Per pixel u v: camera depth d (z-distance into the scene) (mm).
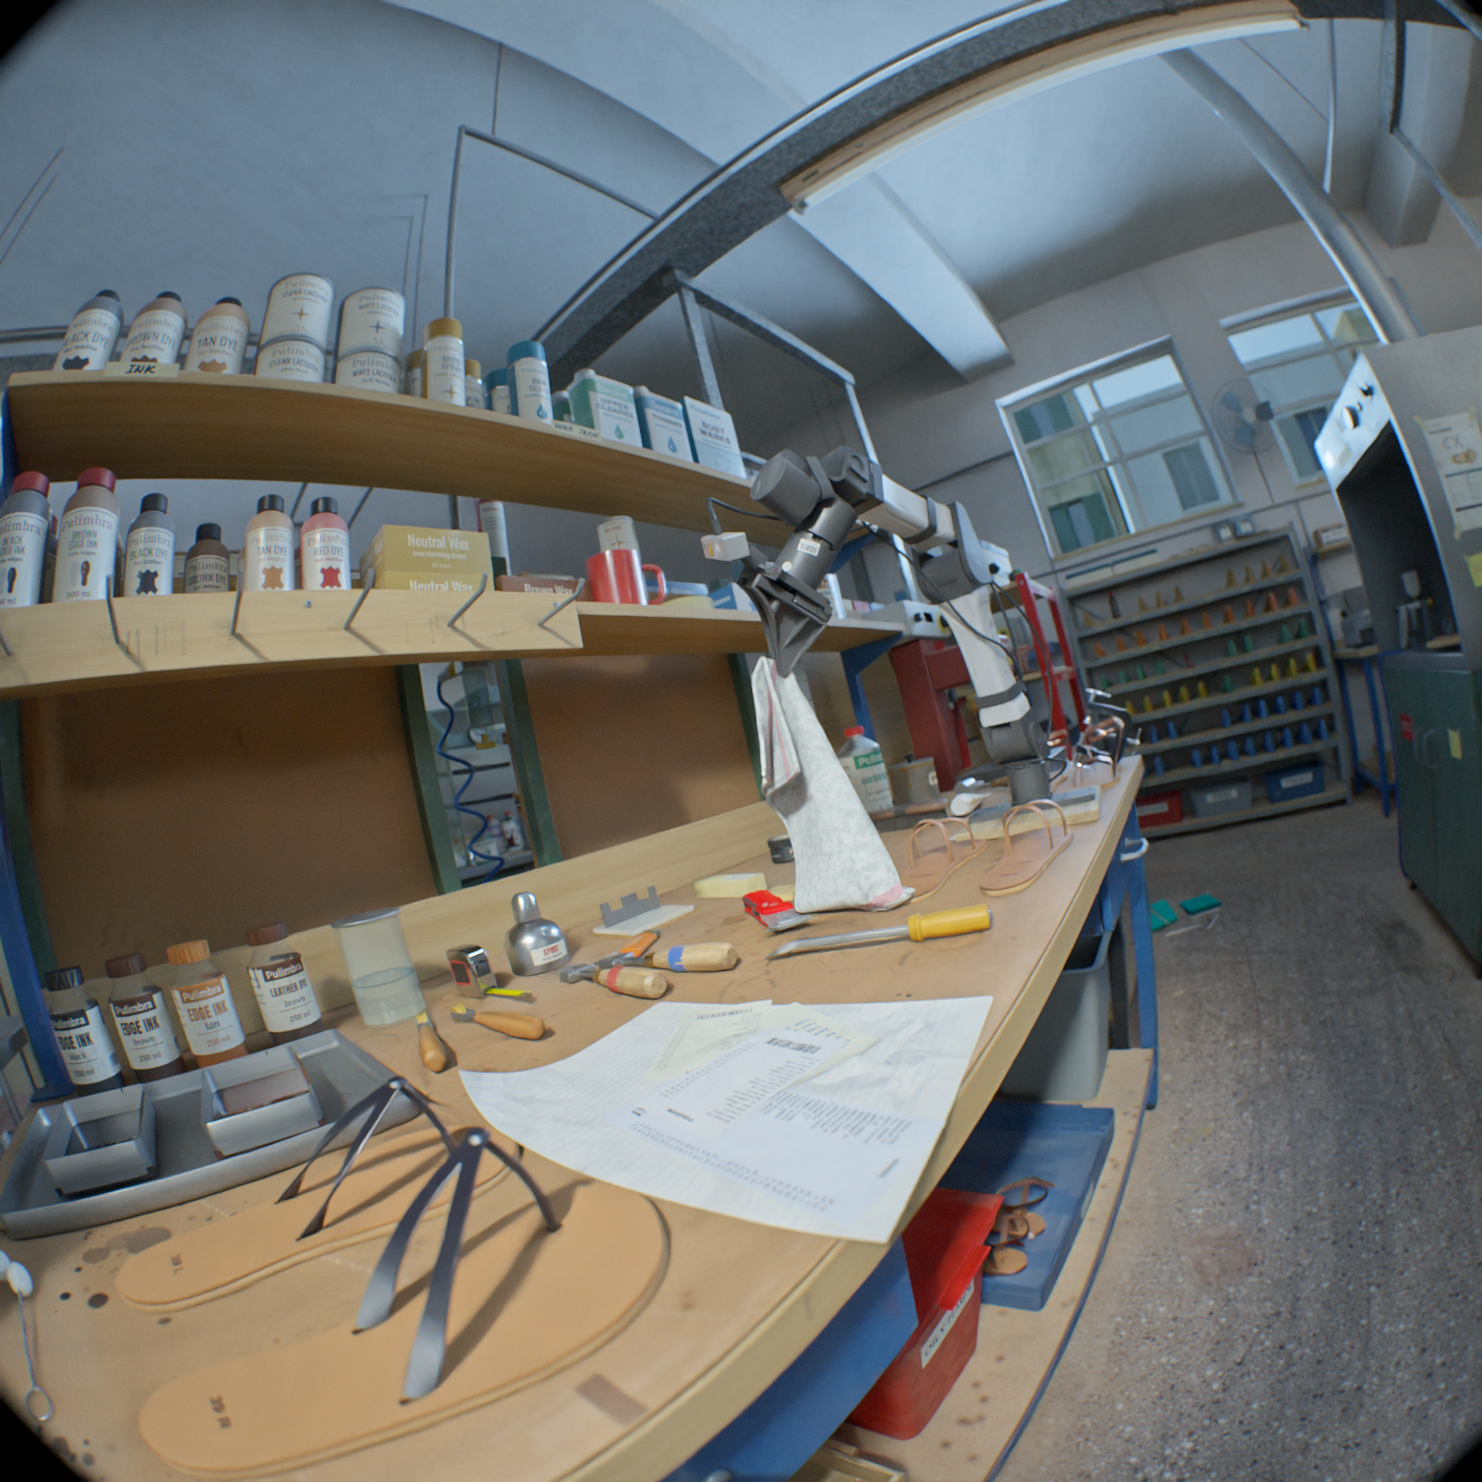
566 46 1088
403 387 737
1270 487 2860
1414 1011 901
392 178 1620
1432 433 804
